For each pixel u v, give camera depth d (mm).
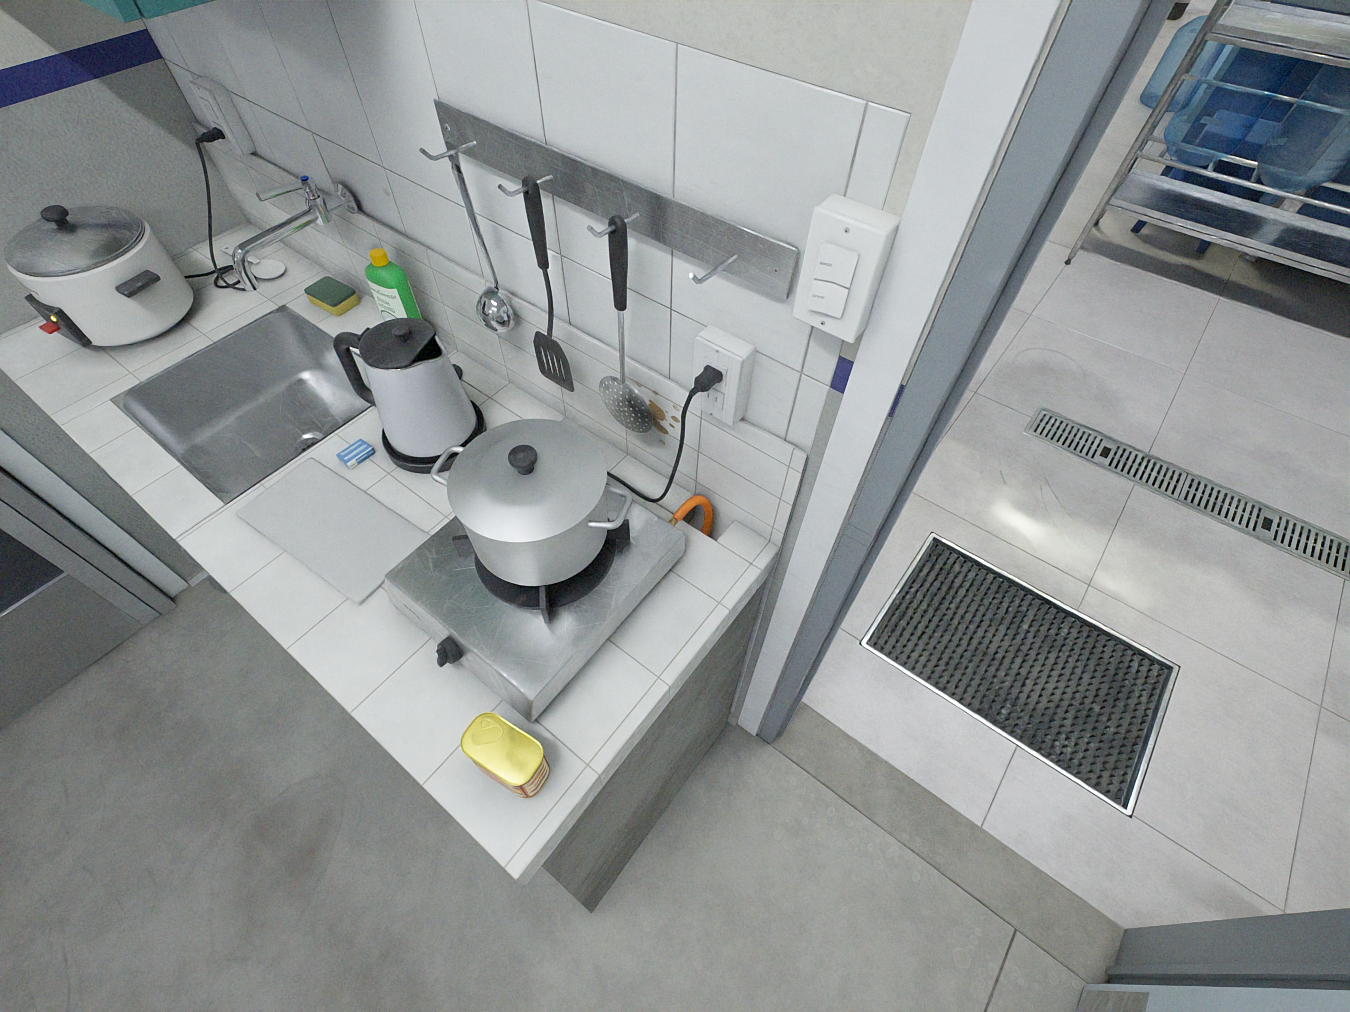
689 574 1006
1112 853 1549
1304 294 2826
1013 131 488
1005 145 497
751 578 1002
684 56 614
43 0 1161
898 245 590
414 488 1105
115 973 1411
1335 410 2415
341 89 1001
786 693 1414
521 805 809
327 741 1697
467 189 876
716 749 1686
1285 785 1642
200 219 1514
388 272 1147
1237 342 2641
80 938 1448
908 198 558
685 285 807
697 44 599
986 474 2233
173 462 1138
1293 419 2388
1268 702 1766
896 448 759
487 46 759
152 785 1634
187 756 1675
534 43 714
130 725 1722
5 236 1272
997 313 622
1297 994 934
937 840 1562
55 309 1205
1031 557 2035
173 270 1312
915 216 564
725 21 570
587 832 960
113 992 1392
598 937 1446
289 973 1409
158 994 1389
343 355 1059
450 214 1033
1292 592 1965
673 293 829
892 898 1491
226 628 1886
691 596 983
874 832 1572
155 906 1482
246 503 1086
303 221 1138
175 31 1216
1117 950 1437
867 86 531
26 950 1436
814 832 1571
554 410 1216
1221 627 1896
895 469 782
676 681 921
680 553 997
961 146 507
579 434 857
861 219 578
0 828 1578
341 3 872
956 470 2244
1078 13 424
